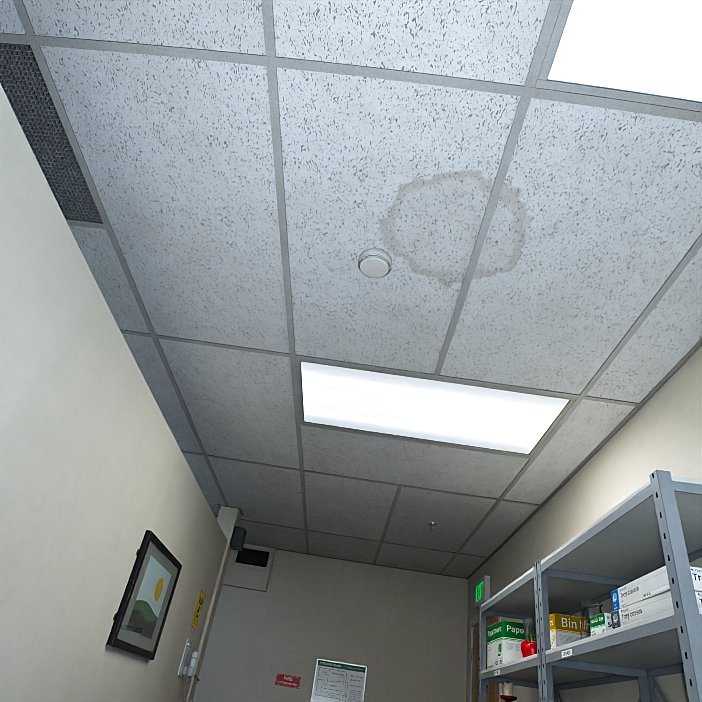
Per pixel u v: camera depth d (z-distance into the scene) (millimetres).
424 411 2429
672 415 1921
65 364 1494
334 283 1821
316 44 1181
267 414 2677
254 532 4466
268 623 4430
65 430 1539
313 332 2064
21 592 1414
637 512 1453
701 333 1758
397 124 1314
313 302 1918
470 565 4368
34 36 1242
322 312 1957
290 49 1198
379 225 1586
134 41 1229
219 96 1317
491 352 2007
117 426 1871
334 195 1520
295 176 1485
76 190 1652
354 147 1384
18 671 1437
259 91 1292
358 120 1320
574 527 2637
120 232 1763
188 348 2284
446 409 2387
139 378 2000
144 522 2236
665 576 1225
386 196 1497
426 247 1630
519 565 3387
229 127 1386
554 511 2936
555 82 1169
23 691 1471
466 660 4329
